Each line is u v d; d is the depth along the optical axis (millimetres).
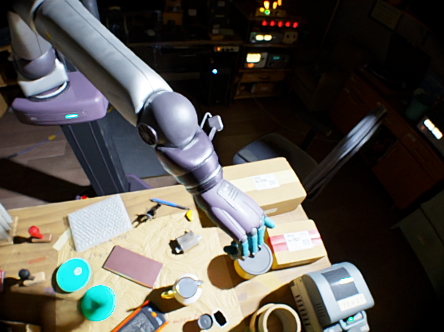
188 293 586
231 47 1940
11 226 627
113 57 263
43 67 569
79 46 262
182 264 637
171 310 561
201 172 288
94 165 1122
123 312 544
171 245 667
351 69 2198
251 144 1524
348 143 837
